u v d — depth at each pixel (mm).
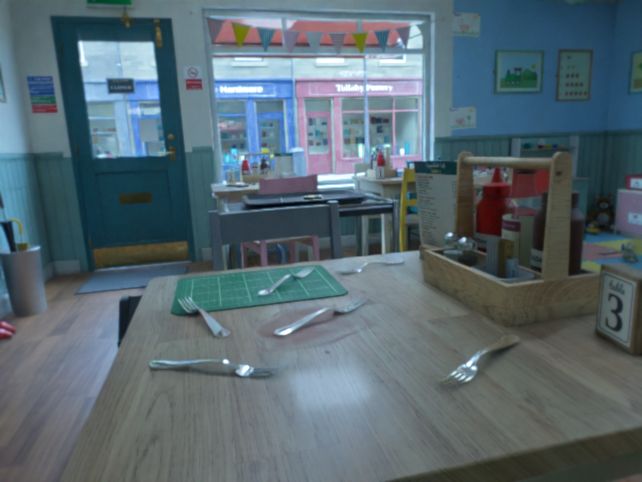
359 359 555
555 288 640
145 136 3957
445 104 4545
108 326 2729
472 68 4543
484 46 4530
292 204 1464
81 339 2552
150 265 4154
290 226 1317
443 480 364
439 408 446
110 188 3961
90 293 3399
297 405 462
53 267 3940
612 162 5026
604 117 5022
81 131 3814
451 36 4429
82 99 3772
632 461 483
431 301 746
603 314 581
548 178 2592
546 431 404
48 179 3818
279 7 4003
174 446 405
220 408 462
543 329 619
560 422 416
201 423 438
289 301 770
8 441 1657
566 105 4879
